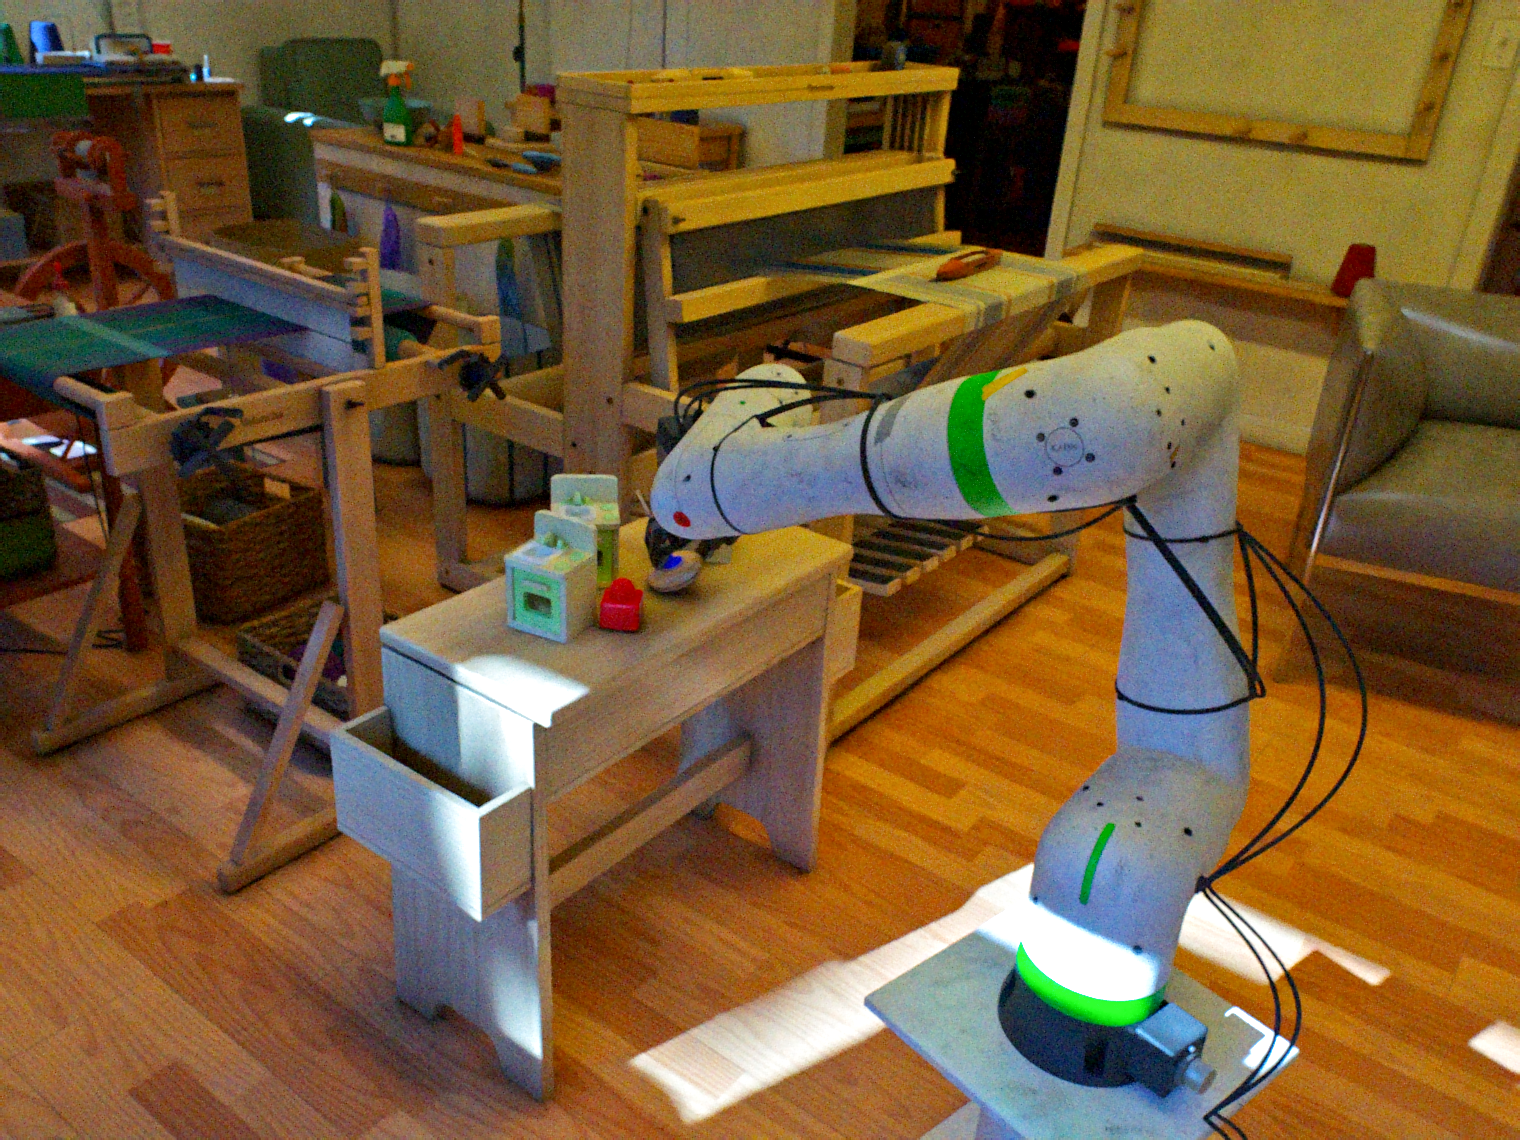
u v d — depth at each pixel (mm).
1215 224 3978
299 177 5203
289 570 2726
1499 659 2860
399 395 1898
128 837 2017
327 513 3163
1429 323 2846
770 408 1335
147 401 2139
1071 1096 1165
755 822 2143
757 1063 1684
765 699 1969
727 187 2436
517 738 1399
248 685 2206
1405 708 2636
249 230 3773
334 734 1479
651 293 2268
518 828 1416
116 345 1754
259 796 1904
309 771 2199
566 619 1474
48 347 1726
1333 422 2530
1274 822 1139
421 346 2018
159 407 2159
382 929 1865
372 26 5793
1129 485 1005
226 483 2855
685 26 4927
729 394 1349
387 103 3671
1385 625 2977
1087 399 984
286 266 2242
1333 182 3746
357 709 1994
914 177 2789
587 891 1963
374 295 1810
